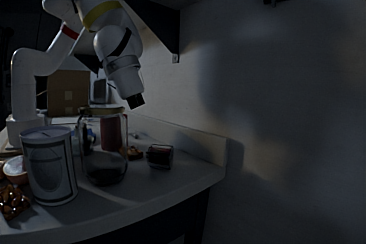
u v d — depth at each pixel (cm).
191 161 40.5
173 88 53.9
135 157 39.7
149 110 65.7
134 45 34.7
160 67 58.8
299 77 25.9
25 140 17.1
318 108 23.6
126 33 32.4
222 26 38.1
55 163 19.2
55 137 19.2
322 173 22.6
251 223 33.7
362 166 16.6
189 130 45.0
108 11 31.3
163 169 35.7
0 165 21.0
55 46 44.6
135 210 22.7
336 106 20.9
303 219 24.2
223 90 39.5
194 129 44.8
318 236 20.8
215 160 38.6
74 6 35.6
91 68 120.4
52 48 44.6
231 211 38.3
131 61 31.6
